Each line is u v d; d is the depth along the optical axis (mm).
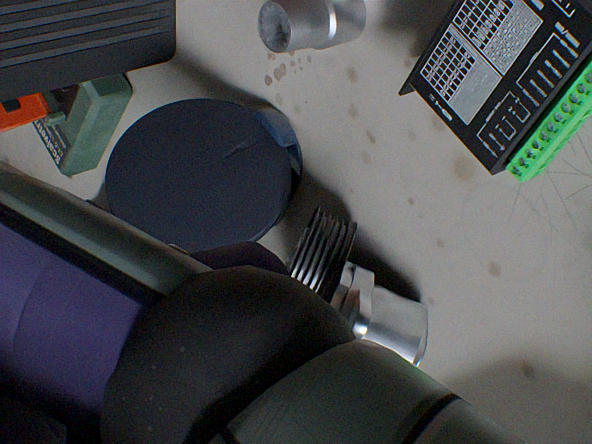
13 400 88
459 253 438
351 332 76
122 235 77
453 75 368
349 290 433
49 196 81
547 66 333
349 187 483
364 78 448
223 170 490
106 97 597
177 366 68
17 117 619
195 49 549
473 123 368
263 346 68
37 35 494
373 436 61
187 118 506
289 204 522
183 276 74
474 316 443
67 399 74
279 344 68
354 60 450
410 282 470
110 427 70
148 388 68
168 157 494
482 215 419
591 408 407
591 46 319
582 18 317
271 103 510
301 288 75
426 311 448
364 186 474
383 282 486
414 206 450
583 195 375
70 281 75
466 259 435
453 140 418
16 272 77
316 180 502
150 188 485
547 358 417
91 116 607
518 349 429
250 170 490
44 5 489
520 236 406
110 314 73
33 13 486
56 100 620
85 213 79
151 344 69
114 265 75
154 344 69
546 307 408
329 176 492
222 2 514
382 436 61
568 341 405
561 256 393
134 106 625
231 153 495
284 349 68
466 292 442
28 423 86
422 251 456
